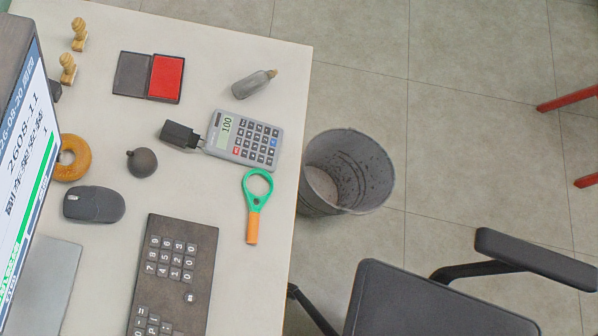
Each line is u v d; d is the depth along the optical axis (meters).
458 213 1.531
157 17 0.928
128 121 0.845
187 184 0.798
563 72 1.716
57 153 0.701
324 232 1.519
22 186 0.525
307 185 1.333
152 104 0.856
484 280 1.451
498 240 0.838
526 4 1.832
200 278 0.722
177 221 0.756
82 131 0.840
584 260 1.466
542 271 0.819
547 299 1.425
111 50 0.902
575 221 1.512
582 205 1.531
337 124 1.660
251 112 0.846
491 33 1.786
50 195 0.796
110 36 0.914
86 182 0.803
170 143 0.822
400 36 1.791
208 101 0.856
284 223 0.769
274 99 0.854
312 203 1.380
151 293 0.715
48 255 0.746
